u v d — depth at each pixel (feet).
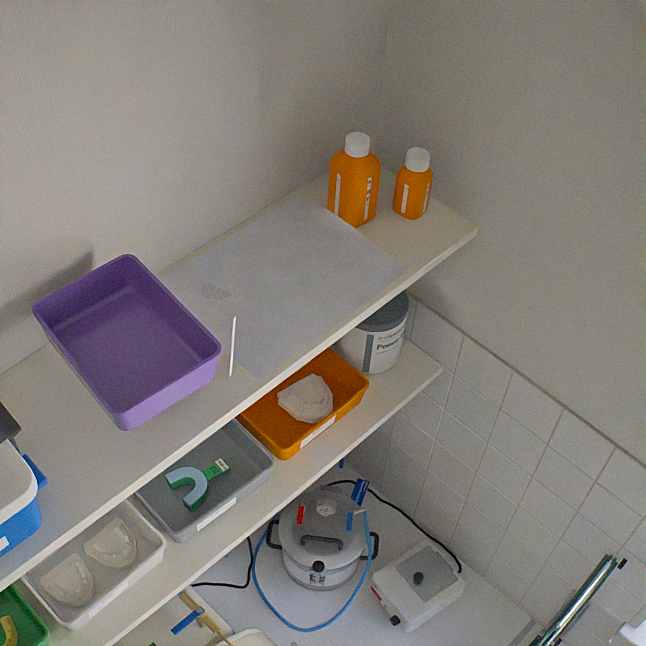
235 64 3.209
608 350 3.883
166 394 2.836
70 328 3.138
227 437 4.327
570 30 3.085
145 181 3.225
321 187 4.058
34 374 3.207
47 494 2.851
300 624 5.646
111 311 3.207
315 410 4.404
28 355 3.271
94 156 2.939
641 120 3.072
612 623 5.006
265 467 4.168
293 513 5.695
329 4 3.401
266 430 4.378
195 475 4.083
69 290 3.086
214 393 3.199
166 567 3.828
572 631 5.423
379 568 5.974
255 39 3.205
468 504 5.546
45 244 3.003
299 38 3.397
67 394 3.153
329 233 3.834
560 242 3.758
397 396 4.587
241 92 3.337
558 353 4.162
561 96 3.305
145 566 3.704
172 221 3.493
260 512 4.063
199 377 2.921
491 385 4.676
